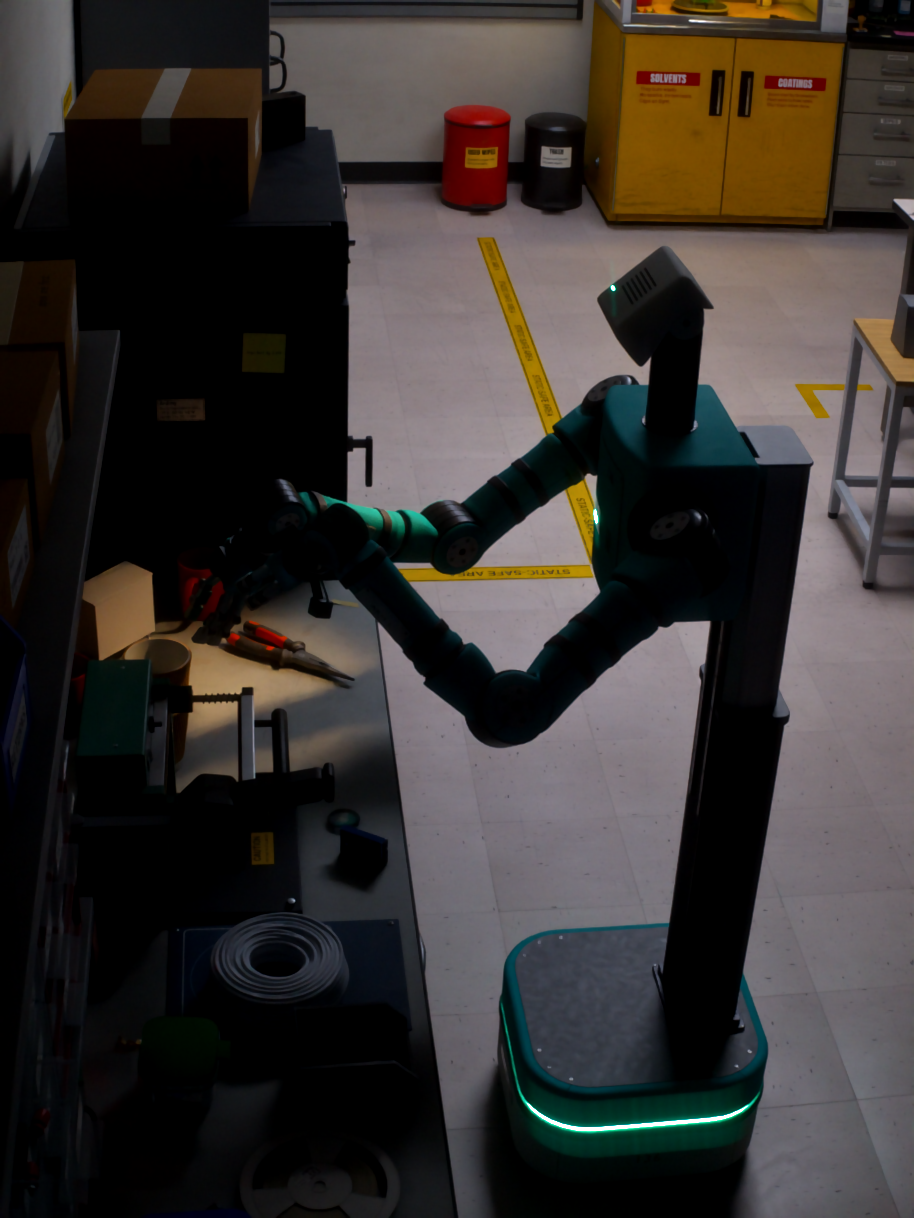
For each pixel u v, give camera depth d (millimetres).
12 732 1357
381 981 2250
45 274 2034
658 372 2506
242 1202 1914
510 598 4865
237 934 2232
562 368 6231
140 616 2859
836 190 7560
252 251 2862
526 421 5843
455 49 7728
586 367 6247
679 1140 3030
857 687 4536
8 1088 1101
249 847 2458
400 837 2509
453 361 6252
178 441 3020
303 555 2312
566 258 7215
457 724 4343
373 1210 1913
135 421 2993
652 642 4694
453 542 2724
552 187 7688
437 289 6858
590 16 7705
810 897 3813
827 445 5774
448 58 7746
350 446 3109
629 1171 3057
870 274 7225
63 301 1961
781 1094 3305
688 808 2976
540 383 6111
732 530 2503
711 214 7547
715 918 2957
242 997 2139
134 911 2321
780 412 5983
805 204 7560
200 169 2868
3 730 1327
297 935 2239
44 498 1730
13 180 3078
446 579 4941
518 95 7865
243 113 2851
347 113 7831
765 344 6502
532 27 7708
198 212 2900
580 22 7715
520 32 7715
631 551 2532
